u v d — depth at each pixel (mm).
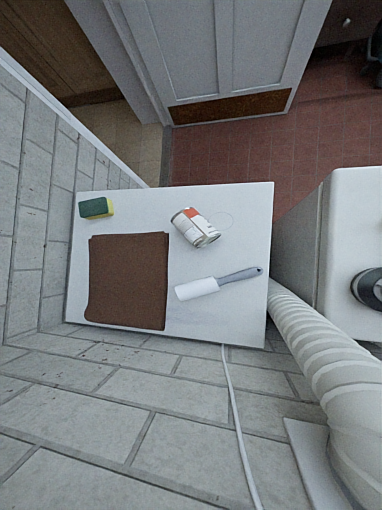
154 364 359
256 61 913
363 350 234
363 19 935
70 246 569
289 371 353
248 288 422
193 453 197
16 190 417
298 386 311
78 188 585
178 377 322
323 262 411
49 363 348
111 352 397
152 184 1416
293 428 222
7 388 280
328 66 1175
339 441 164
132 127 1475
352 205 382
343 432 161
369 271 343
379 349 463
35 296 474
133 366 349
